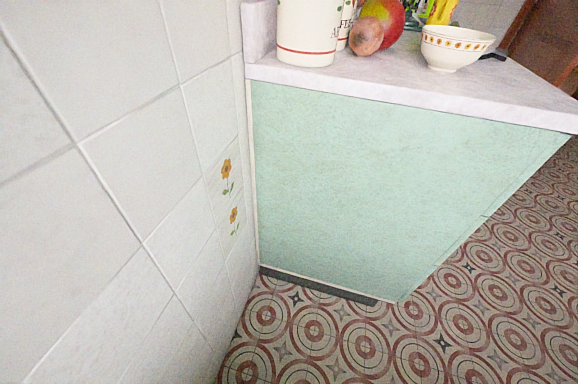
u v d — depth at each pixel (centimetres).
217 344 72.1
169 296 39.4
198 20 30.8
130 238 28.1
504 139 42.4
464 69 52.6
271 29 49.5
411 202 57.1
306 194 64.7
